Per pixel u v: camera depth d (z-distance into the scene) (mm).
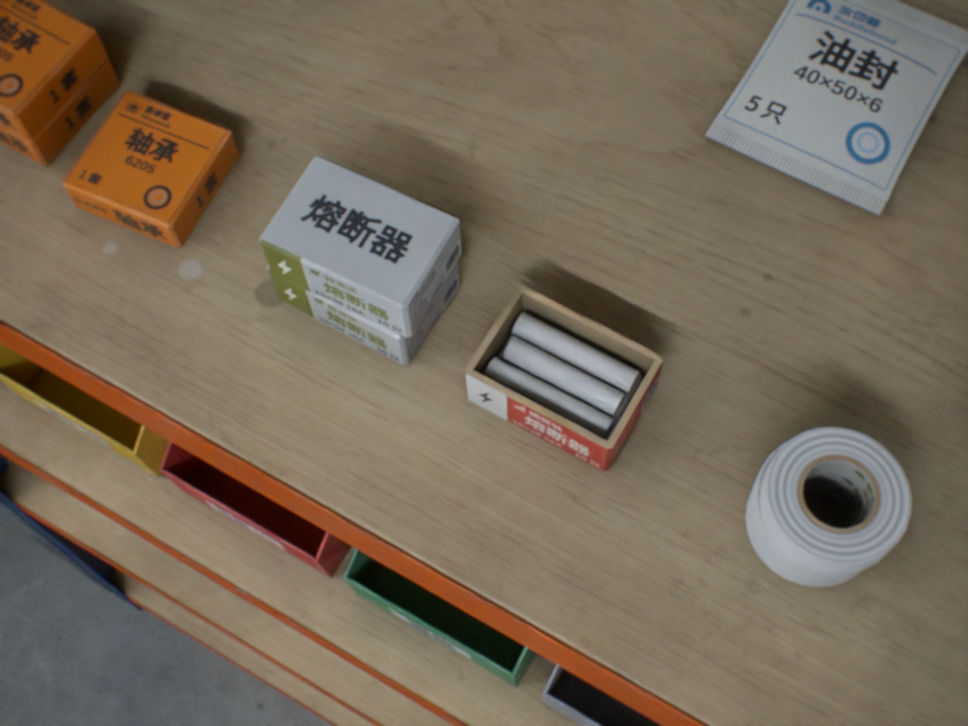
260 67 633
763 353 566
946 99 620
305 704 1863
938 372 561
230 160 603
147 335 573
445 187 603
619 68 630
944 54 624
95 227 597
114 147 589
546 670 966
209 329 574
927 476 541
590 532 533
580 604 521
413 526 535
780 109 609
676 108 620
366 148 613
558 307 543
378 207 530
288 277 544
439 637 933
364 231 525
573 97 623
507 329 554
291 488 545
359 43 638
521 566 528
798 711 502
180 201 576
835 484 525
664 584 524
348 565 931
